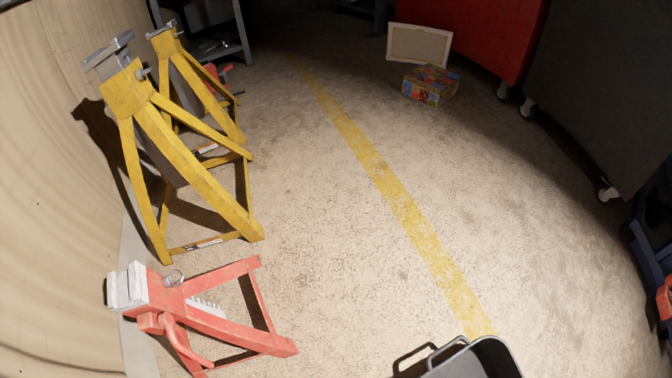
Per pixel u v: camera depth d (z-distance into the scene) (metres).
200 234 0.721
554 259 0.588
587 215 0.674
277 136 1.010
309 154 0.931
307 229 0.729
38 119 0.207
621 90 0.394
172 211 0.781
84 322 0.247
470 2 0.978
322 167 0.885
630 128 0.407
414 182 0.828
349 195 0.803
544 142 0.975
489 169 0.857
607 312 0.387
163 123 0.452
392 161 0.893
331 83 1.294
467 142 0.958
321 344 0.518
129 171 0.447
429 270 0.629
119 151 0.639
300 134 1.010
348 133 1.001
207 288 0.427
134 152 0.433
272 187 0.836
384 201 0.783
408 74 1.120
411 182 0.828
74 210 0.346
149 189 0.831
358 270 0.643
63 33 0.227
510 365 0.365
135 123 0.412
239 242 0.704
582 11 0.392
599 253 0.551
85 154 0.429
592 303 0.439
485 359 0.440
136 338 0.410
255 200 0.803
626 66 0.313
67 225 0.305
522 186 0.797
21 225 0.138
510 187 0.796
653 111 0.246
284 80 1.356
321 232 0.722
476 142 0.959
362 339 0.523
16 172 0.135
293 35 2.042
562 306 0.477
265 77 1.410
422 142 0.958
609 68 0.412
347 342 0.520
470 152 0.919
